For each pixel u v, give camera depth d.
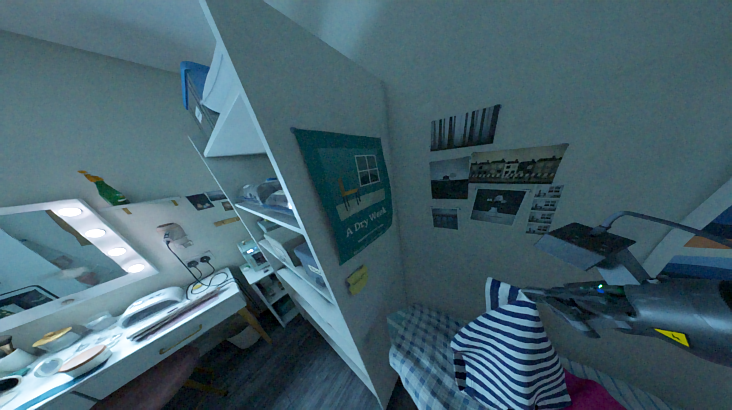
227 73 0.248
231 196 0.779
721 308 0.103
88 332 0.722
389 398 0.774
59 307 0.666
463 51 0.298
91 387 0.547
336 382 0.865
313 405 0.790
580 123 0.254
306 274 0.558
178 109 0.883
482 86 0.304
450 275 0.566
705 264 0.240
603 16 0.207
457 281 0.559
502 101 0.296
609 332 0.354
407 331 0.483
